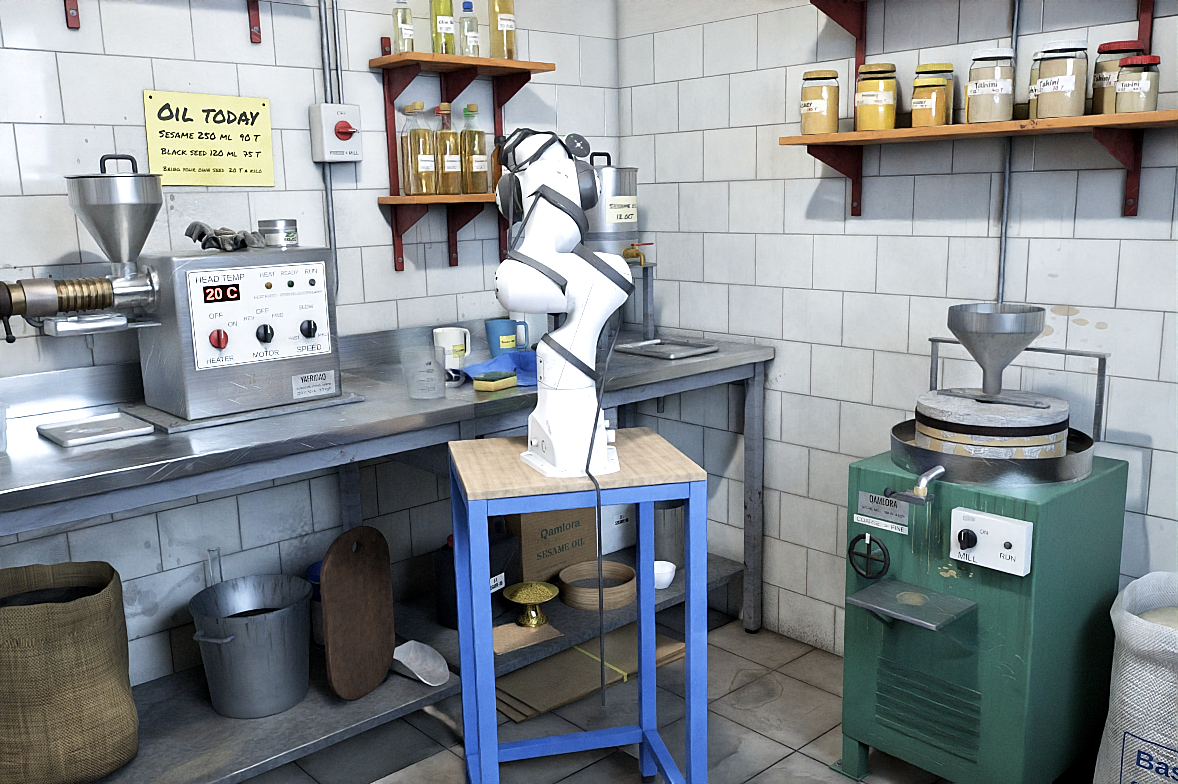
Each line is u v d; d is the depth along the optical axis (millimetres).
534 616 2722
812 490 2937
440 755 2484
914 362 2633
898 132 2283
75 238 2263
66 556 2338
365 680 2366
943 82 2251
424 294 2887
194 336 2054
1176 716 1882
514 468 1898
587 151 2503
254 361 2146
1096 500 2088
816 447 2904
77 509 1762
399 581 2959
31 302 1933
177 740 2194
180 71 2366
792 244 2860
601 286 1875
